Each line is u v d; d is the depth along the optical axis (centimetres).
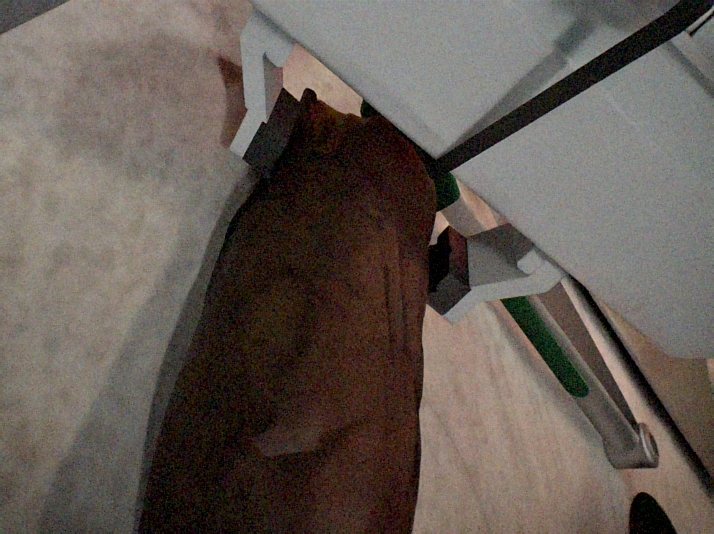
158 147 16.2
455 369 21.3
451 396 20.5
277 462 9.4
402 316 12.5
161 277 14.6
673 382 32.5
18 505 10.7
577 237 12.7
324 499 9.1
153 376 13.4
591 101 11.1
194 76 18.3
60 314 12.6
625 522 25.0
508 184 12.5
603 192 12.0
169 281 14.7
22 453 11.1
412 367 12.3
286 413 9.9
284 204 14.2
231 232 14.5
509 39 10.9
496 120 11.8
